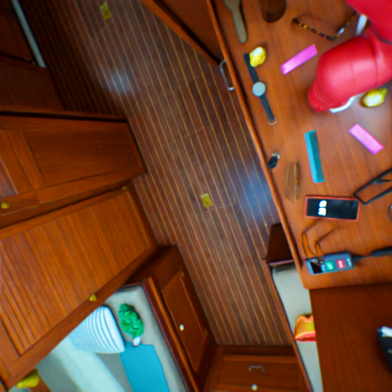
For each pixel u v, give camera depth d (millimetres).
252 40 682
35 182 1075
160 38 1575
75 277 1281
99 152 1490
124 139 1754
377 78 359
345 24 587
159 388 1584
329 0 594
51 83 1975
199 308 1978
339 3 588
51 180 1151
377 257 701
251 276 1770
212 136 1610
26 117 1122
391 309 617
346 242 724
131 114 1811
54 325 1123
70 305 1218
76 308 1239
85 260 1368
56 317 1141
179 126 1684
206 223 1802
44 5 1863
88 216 1472
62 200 1357
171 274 1770
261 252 1689
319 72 401
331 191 703
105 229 1559
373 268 713
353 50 353
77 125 1385
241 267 1783
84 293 1304
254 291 1793
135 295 1458
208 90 1541
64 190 1193
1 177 963
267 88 699
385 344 510
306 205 732
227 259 1812
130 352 1606
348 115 640
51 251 1210
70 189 1226
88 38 1786
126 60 1712
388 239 679
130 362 1635
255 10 660
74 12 1776
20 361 970
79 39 1819
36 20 1931
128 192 1858
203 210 1784
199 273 1949
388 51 323
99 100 1893
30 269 1102
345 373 510
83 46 1821
